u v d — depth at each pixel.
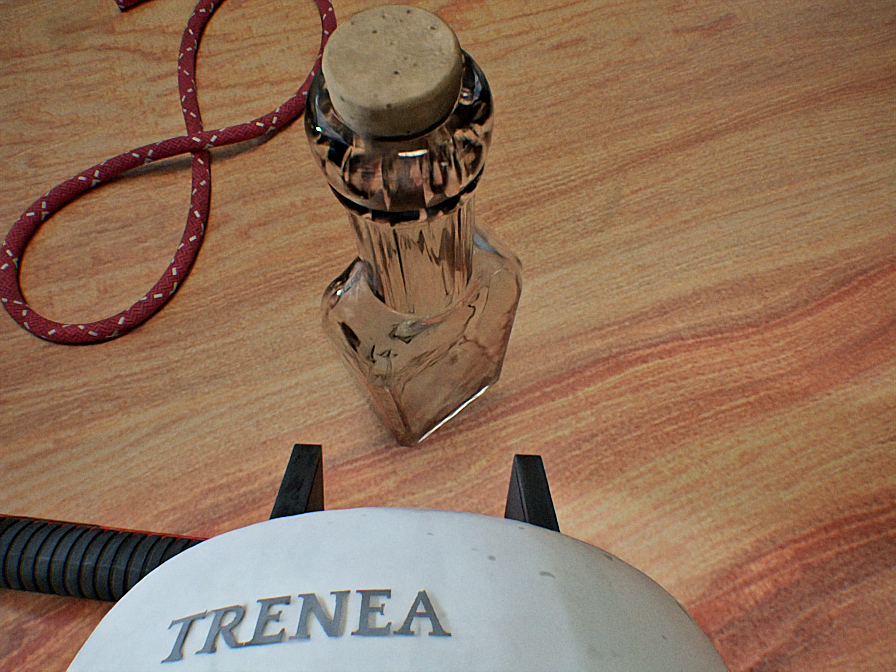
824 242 0.251
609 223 0.259
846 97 0.281
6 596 0.209
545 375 0.233
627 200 0.263
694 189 0.264
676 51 0.296
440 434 0.226
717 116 0.279
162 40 0.311
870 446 0.218
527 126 0.281
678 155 0.271
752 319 0.239
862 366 0.230
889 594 0.199
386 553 0.053
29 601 0.208
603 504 0.214
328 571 0.051
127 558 0.179
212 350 0.242
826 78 0.286
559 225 0.259
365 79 0.075
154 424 0.231
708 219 0.258
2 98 0.300
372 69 0.076
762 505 0.212
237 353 0.241
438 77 0.075
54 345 0.246
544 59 0.296
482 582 0.050
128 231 0.266
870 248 0.249
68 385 0.239
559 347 0.237
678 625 0.056
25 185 0.278
